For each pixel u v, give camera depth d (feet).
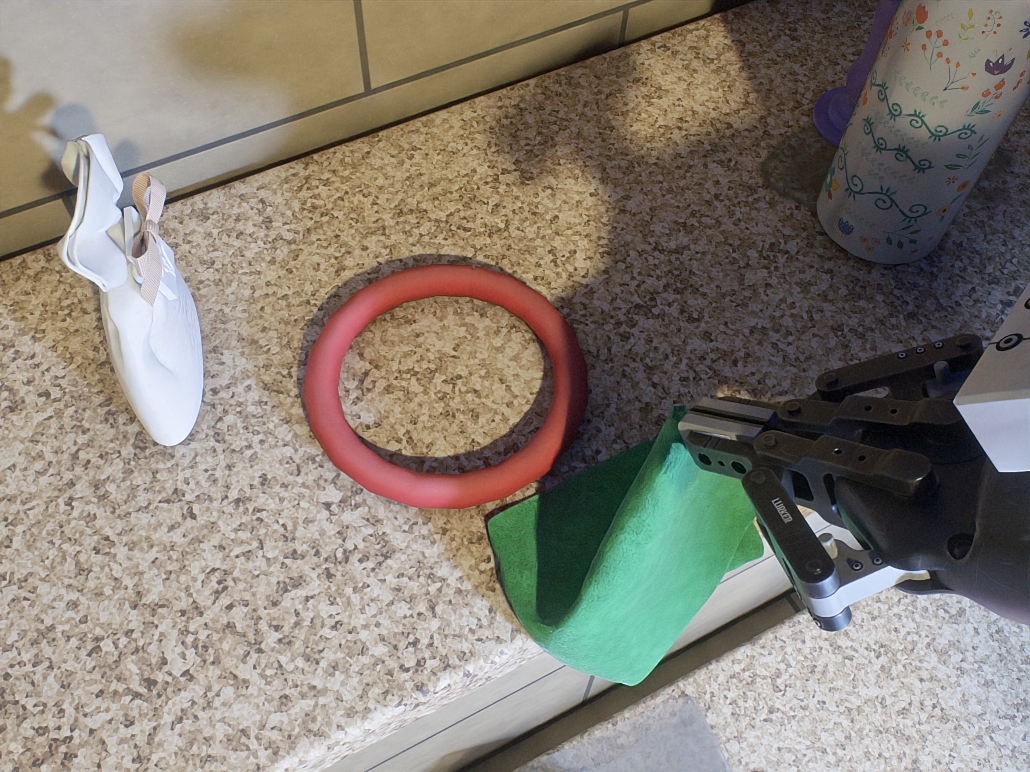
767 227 1.955
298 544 1.583
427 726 1.881
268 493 1.628
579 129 2.079
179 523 1.596
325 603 1.535
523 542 1.576
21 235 1.884
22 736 1.421
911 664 2.414
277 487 1.634
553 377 1.724
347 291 1.844
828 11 2.298
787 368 1.785
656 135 2.076
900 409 1.137
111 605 1.523
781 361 1.792
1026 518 0.927
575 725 2.427
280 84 1.899
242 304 1.822
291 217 1.932
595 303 1.847
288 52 1.852
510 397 1.736
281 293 1.837
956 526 1.009
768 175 2.027
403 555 1.579
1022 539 0.931
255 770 1.406
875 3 2.317
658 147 2.058
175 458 1.656
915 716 2.350
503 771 2.367
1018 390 0.764
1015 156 2.074
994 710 2.363
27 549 1.566
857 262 1.916
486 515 1.619
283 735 1.432
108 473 1.638
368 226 1.926
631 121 2.095
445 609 1.535
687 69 2.183
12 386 1.718
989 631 2.463
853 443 1.127
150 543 1.577
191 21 1.708
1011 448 0.802
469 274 1.801
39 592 1.531
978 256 1.932
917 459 1.060
